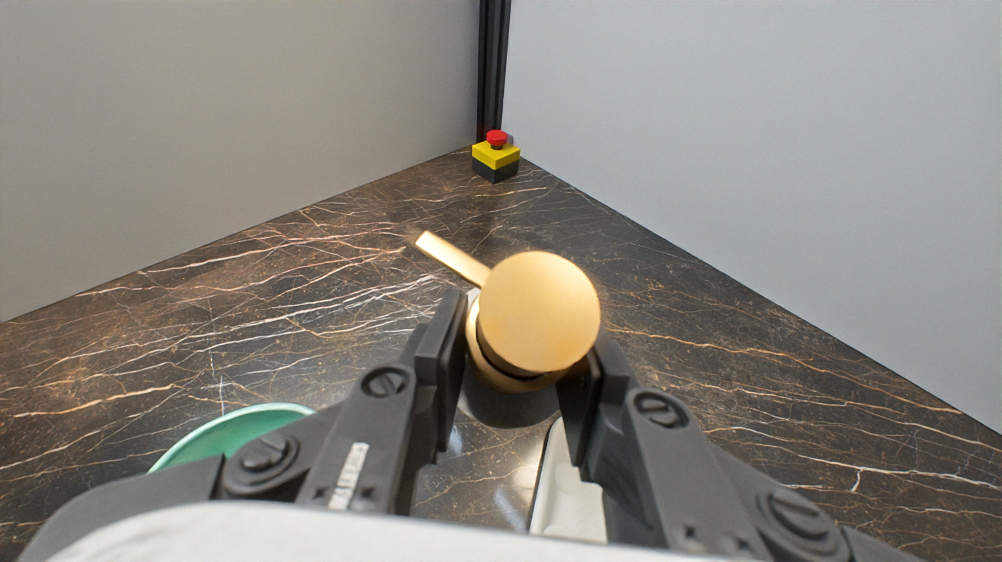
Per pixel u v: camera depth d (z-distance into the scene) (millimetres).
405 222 543
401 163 639
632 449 55
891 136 308
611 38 456
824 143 345
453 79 605
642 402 65
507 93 649
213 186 452
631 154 515
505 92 652
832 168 349
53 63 305
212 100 398
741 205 432
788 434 338
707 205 465
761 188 406
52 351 367
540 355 59
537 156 669
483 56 601
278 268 464
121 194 393
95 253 409
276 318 408
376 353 382
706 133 423
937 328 344
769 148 382
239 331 394
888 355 387
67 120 331
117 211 400
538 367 58
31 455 298
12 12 275
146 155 387
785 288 439
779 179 388
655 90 445
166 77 361
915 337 361
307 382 355
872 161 324
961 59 260
